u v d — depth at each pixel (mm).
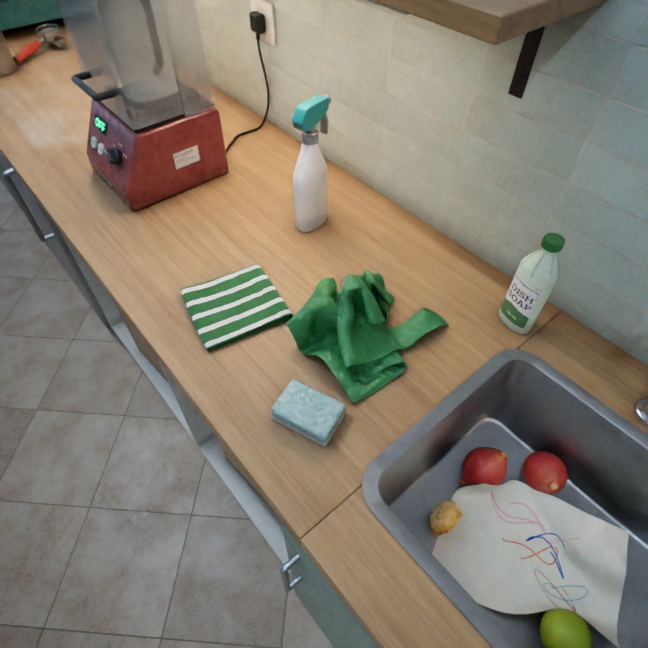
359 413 717
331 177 1124
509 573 742
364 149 1053
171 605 1329
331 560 584
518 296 776
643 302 733
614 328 794
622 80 606
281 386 746
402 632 537
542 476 779
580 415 750
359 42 910
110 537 1443
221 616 1314
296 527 609
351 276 742
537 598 719
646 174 639
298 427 678
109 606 1326
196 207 1042
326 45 982
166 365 771
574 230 762
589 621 672
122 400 1752
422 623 543
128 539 1440
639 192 658
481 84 759
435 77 819
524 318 790
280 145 1215
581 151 691
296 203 942
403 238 983
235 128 1268
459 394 739
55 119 1289
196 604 1332
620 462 733
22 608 1319
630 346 788
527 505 805
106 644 1268
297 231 993
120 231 986
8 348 1900
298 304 860
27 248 2288
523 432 873
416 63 834
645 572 745
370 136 1017
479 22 483
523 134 747
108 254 940
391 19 829
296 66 1090
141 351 1735
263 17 1069
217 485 1551
